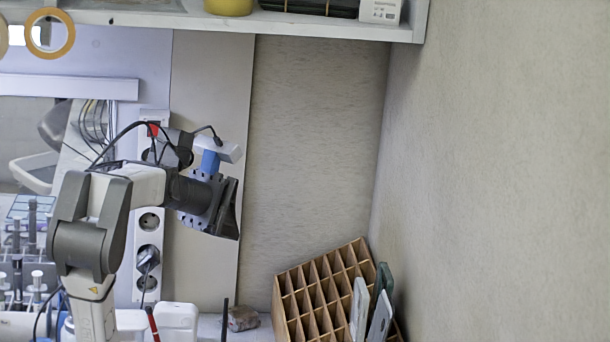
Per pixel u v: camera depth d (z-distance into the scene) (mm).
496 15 1360
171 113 1954
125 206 1466
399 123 1873
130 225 2025
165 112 1935
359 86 1985
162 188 1650
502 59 1331
